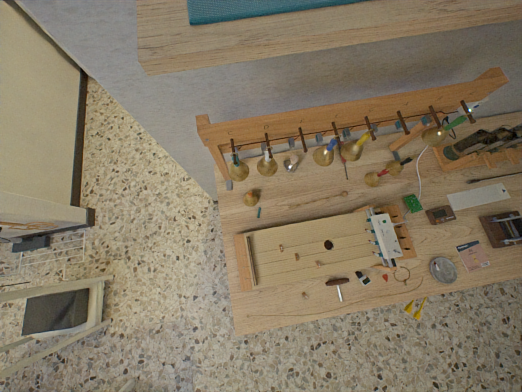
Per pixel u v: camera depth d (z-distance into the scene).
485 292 1.421
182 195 1.635
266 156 0.534
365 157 0.886
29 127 1.347
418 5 0.219
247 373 1.306
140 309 1.413
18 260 1.511
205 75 0.462
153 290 1.446
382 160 0.882
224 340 1.358
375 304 0.729
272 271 0.711
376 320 1.381
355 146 0.583
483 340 1.343
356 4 0.220
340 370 1.306
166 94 0.493
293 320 0.718
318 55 0.465
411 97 0.484
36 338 1.258
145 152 1.743
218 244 1.528
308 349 1.339
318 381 1.291
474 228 0.799
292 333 1.365
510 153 0.741
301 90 0.565
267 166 0.576
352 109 0.486
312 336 1.359
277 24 0.213
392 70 0.555
